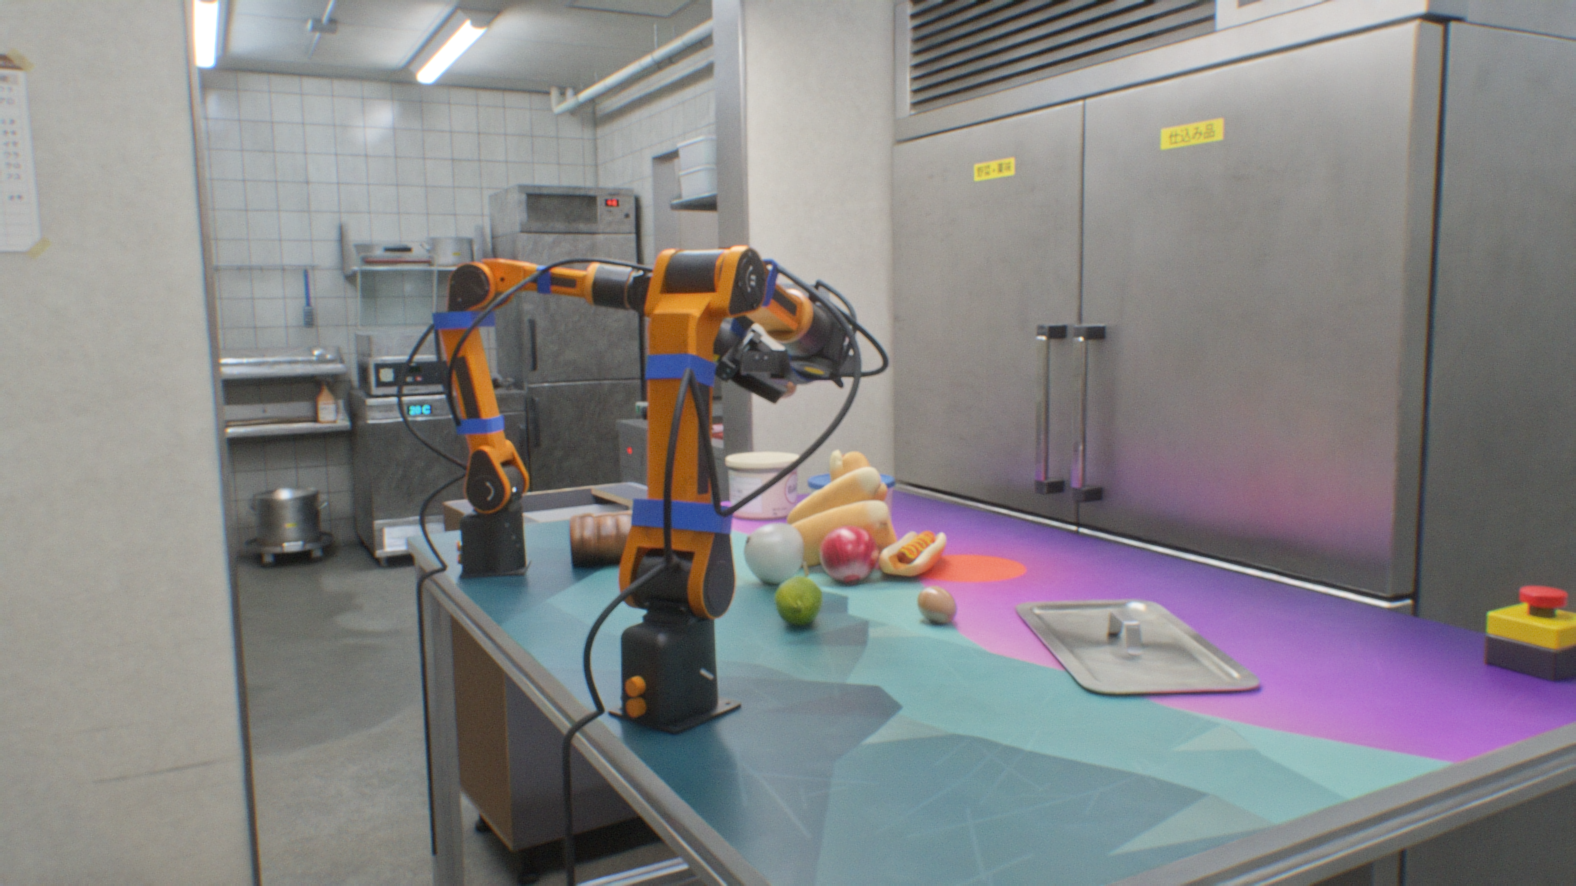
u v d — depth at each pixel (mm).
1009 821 827
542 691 1268
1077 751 953
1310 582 1597
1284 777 895
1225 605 1395
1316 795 862
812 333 1227
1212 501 1727
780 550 1498
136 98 1818
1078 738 981
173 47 1834
